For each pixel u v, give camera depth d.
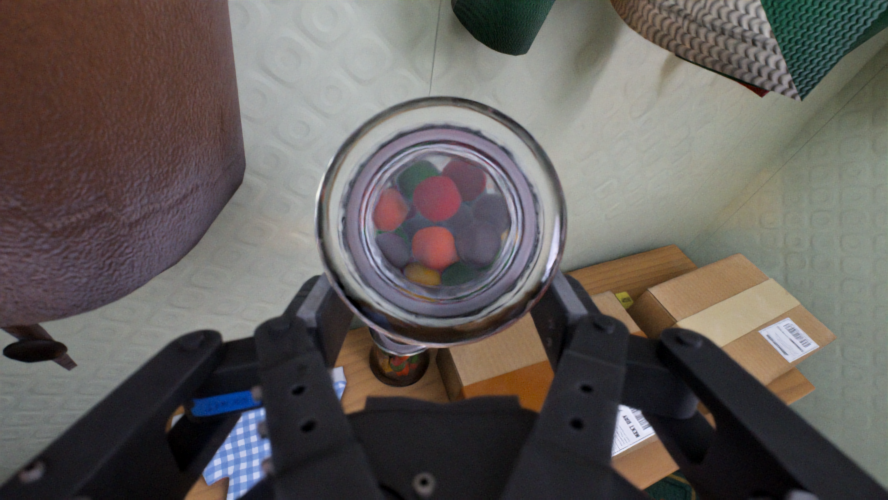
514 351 0.442
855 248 0.580
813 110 0.578
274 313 0.447
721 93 0.455
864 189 0.559
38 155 0.089
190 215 0.143
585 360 0.076
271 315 0.447
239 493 0.364
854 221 0.575
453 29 0.273
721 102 0.470
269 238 0.356
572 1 0.292
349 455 0.053
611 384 0.070
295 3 0.225
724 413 0.072
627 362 0.090
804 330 0.510
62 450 0.062
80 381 0.407
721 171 0.616
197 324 0.409
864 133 0.548
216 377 0.087
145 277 0.128
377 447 0.064
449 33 0.274
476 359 0.428
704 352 0.086
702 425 0.091
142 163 0.114
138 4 0.102
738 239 0.732
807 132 0.606
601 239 0.637
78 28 0.088
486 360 0.429
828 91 0.551
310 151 0.304
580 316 0.103
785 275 0.672
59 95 0.088
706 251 0.795
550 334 0.115
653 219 0.656
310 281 0.127
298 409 0.064
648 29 0.199
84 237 0.105
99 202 0.105
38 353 0.153
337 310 0.118
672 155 0.520
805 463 0.060
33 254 0.098
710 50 0.187
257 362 0.089
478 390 0.403
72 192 0.098
